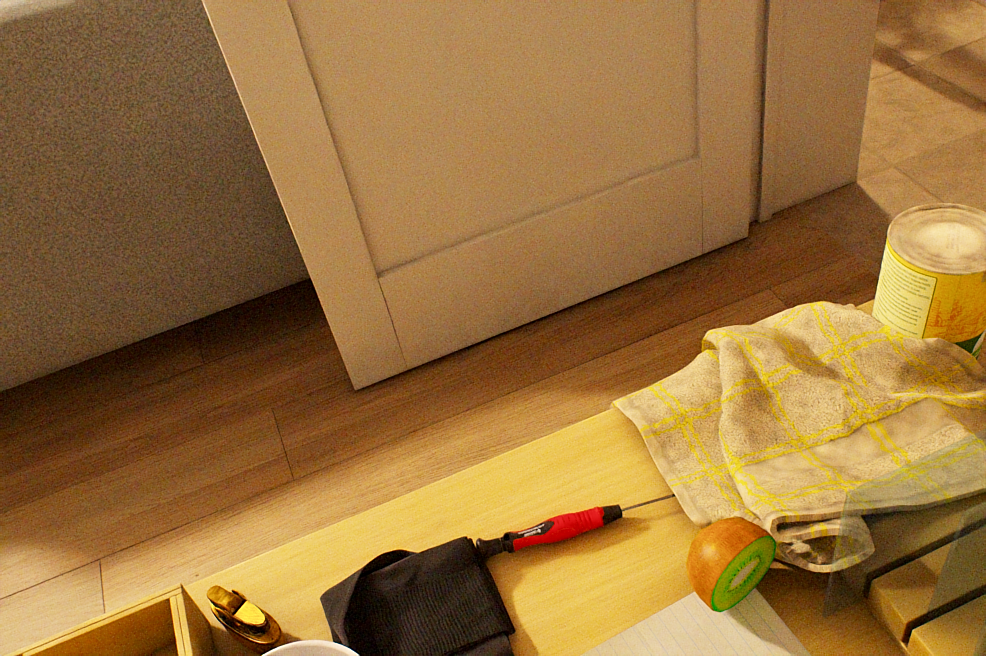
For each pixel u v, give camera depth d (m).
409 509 0.656
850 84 1.829
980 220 0.632
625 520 0.623
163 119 1.515
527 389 1.724
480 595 0.586
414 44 1.407
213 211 1.646
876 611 0.546
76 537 1.636
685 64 1.614
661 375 1.700
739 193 1.834
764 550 0.553
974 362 0.641
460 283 1.709
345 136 1.457
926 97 2.188
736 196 1.836
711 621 0.564
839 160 1.948
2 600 1.565
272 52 1.319
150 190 1.579
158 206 1.601
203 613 0.621
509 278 1.746
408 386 1.774
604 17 1.499
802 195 1.971
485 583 0.593
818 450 0.614
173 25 1.429
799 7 1.669
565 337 1.804
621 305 1.844
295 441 1.718
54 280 1.608
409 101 1.461
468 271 1.699
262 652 0.584
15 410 1.890
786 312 0.727
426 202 1.589
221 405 1.813
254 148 1.606
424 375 1.788
